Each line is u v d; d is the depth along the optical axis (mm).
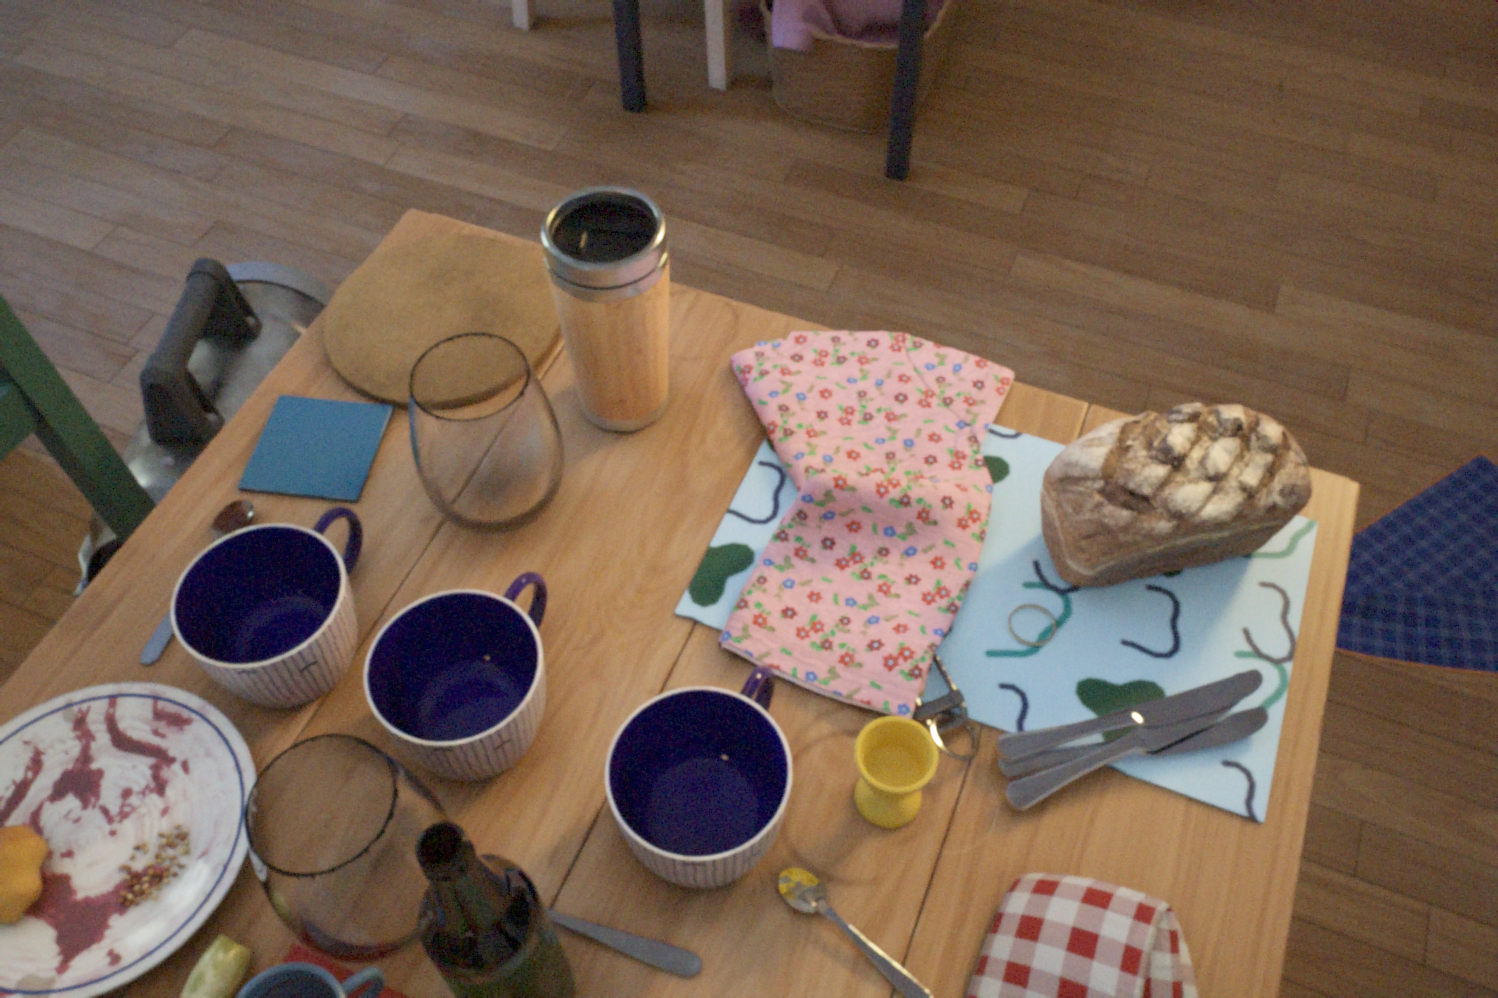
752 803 783
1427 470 1889
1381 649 1708
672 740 786
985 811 787
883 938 741
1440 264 2150
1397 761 1613
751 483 936
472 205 2254
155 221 2234
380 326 1024
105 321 2089
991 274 2142
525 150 2344
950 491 896
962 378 990
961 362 1000
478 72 2486
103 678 846
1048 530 871
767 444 958
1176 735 798
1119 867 765
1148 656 848
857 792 789
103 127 2392
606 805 791
